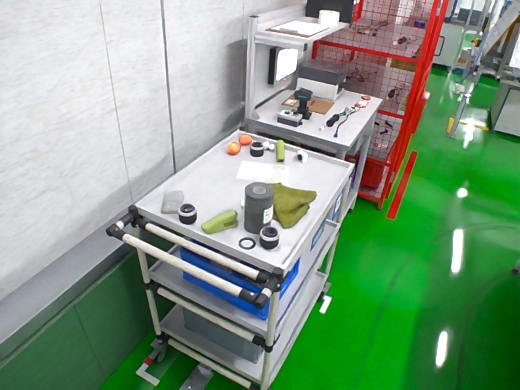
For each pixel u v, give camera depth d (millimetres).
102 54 1277
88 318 1472
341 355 1914
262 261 1126
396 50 2351
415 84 2369
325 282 2071
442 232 2798
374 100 2383
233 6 1900
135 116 1532
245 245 1209
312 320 2091
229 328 1367
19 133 1092
